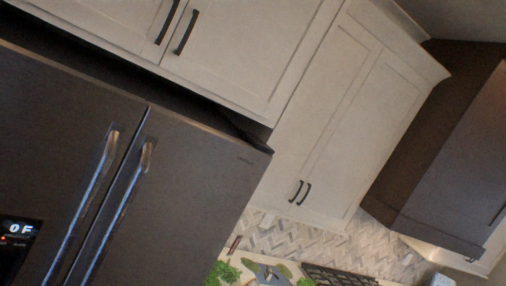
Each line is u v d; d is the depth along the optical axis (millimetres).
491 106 1818
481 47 1793
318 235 2468
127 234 1001
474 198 2116
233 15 1002
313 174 1785
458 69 1851
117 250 1008
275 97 1158
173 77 1010
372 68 1672
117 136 864
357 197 2003
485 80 1713
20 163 812
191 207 1057
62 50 1058
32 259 914
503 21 1548
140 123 898
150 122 900
